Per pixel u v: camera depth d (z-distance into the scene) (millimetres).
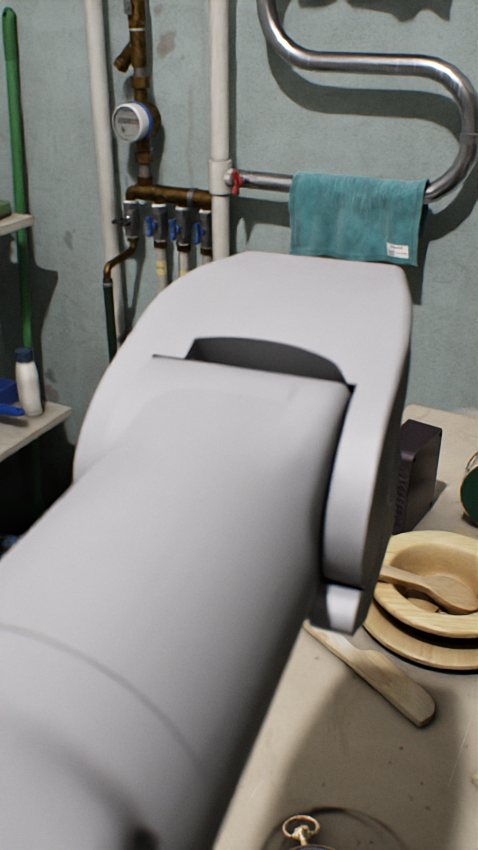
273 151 1462
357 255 1361
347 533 195
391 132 1346
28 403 1721
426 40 1260
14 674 119
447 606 570
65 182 1724
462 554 609
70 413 1781
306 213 1376
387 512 236
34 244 1842
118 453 184
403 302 235
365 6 1283
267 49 1389
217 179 1435
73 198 1731
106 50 1543
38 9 1578
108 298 1572
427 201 1278
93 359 1902
